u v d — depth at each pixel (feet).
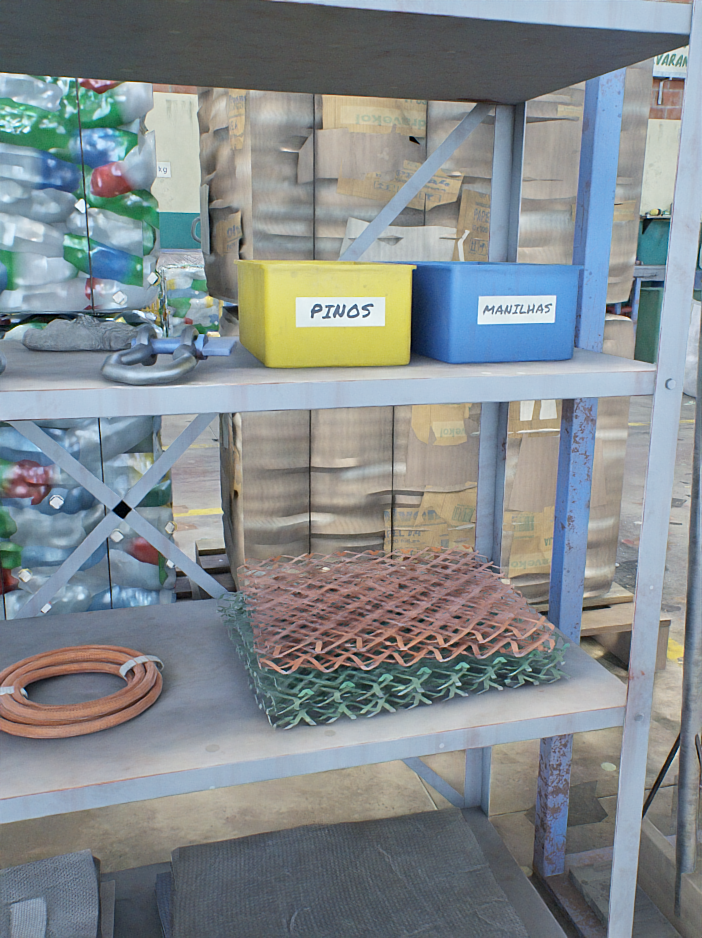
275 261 3.509
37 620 3.831
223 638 3.667
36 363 2.878
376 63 3.056
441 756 6.042
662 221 33.802
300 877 3.944
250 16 2.458
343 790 5.656
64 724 2.956
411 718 3.062
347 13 2.413
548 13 2.511
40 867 3.935
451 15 2.440
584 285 4.099
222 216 6.779
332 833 4.251
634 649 3.108
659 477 2.967
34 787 2.664
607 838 5.241
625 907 3.377
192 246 29.277
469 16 2.453
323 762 2.883
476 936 3.631
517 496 7.094
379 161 6.177
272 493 6.638
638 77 6.746
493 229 4.038
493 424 4.271
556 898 4.723
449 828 4.296
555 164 6.650
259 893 3.847
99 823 5.326
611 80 3.900
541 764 4.793
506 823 5.358
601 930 4.495
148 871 4.261
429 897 3.840
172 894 3.925
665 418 2.919
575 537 4.407
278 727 2.996
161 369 2.454
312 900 3.807
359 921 3.696
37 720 2.964
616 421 7.173
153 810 5.447
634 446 15.610
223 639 3.658
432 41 2.727
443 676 3.363
